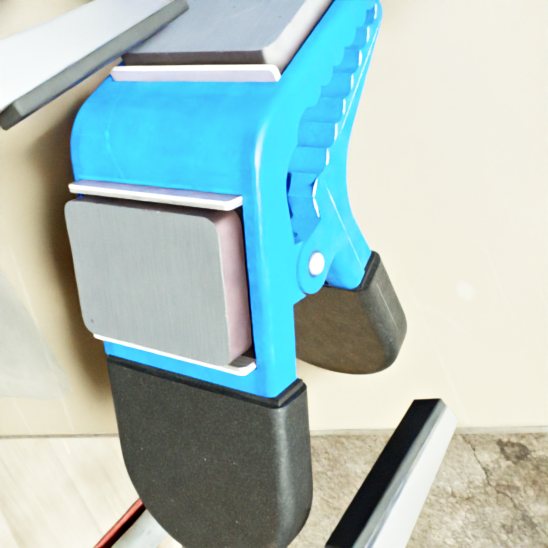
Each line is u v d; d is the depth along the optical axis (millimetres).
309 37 106
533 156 123
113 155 110
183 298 105
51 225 208
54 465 586
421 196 139
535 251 132
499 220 132
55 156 192
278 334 107
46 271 221
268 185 99
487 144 127
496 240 135
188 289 104
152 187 108
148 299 109
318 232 112
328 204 113
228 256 100
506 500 1363
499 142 125
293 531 119
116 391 129
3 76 84
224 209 98
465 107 126
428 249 144
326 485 1634
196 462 123
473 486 1391
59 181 196
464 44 121
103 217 109
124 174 110
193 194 102
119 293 112
